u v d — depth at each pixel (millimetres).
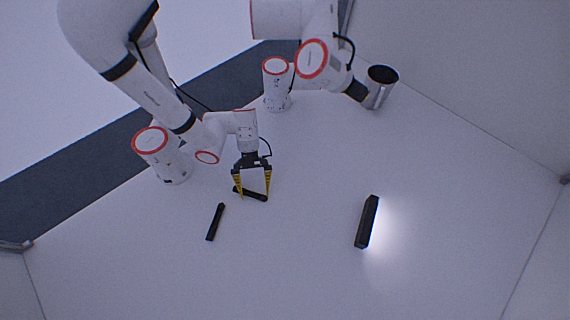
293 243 803
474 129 1072
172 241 799
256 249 791
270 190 901
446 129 1070
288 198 886
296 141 1021
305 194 895
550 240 775
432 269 769
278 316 696
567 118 834
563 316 562
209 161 746
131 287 728
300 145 1011
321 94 1170
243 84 2321
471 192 912
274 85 974
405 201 888
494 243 815
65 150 1895
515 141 1000
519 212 874
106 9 430
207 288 730
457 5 870
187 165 901
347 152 996
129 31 483
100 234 807
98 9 421
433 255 791
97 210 850
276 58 976
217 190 897
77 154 1878
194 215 846
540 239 815
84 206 1661
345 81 524
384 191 907
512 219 859
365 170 953
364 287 739
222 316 693
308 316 697
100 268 753
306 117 1092
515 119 952
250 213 854
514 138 996
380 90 1002
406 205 880
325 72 453
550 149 926
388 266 771
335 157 983
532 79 840
